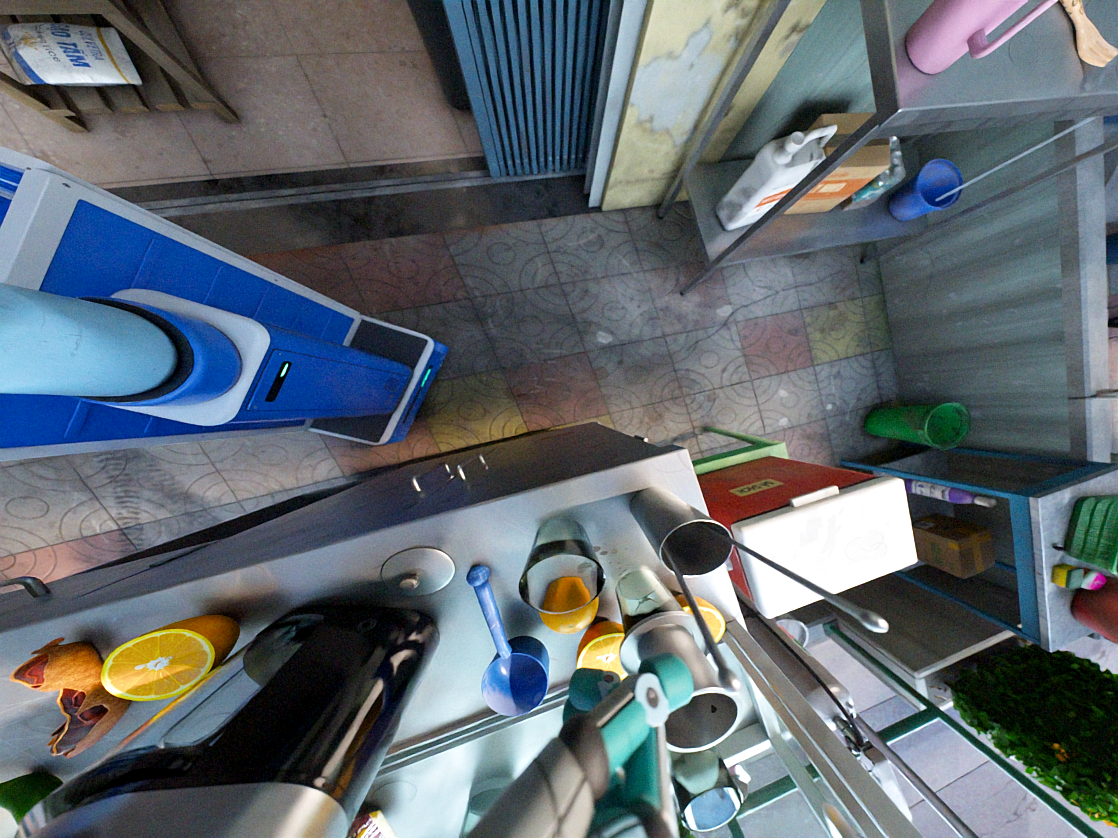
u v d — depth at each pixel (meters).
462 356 1.018
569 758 0.098
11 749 0.228
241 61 0.814
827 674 0.771
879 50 0.405
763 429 1.284
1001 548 1.271
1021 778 0.794
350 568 0.257
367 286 0.939
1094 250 0.837
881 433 1.323
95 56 0.685
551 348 1.071
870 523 0.515
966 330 1.113
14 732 0.227
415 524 0.263
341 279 0.923
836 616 1.358
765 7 0.546
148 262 0.392
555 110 0.781
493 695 0.256
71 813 0.129
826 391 1.320
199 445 0.911
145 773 0.144
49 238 0.318
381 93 0.881
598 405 1.132
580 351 1.092
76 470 0.863
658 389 1.169
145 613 0.233
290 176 0.866
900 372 1.370
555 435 0.770
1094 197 0.811
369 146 0.892
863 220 0.997
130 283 0.387
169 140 0.807
